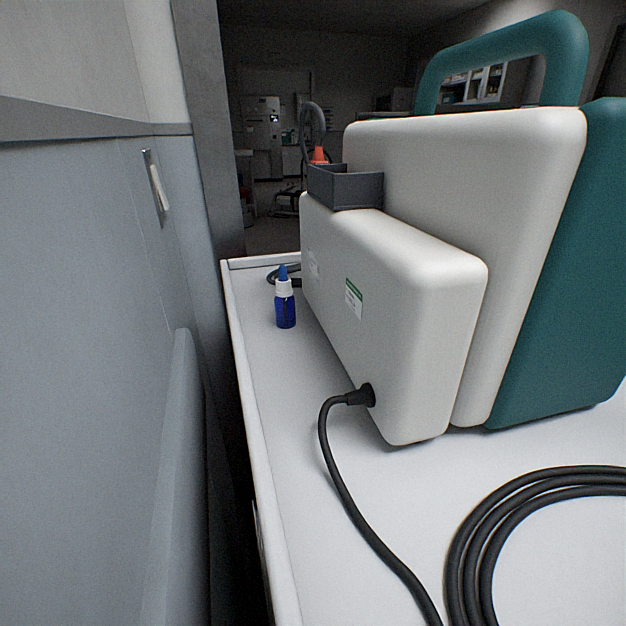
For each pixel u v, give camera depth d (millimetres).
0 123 142
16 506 119
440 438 292
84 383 186
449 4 4536
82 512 161
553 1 3679
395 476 260
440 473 262
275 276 600
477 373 250
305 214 421
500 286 214
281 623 166
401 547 215
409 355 220
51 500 139
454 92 4988
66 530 146
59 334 167
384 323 235
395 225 274
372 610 187
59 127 202
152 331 363
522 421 287
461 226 231
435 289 195
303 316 485
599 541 218
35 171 170
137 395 275
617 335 260
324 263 366
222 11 4733
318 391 345
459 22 4966
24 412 131
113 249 275
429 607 183
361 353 291
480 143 204
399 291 206
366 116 4360
